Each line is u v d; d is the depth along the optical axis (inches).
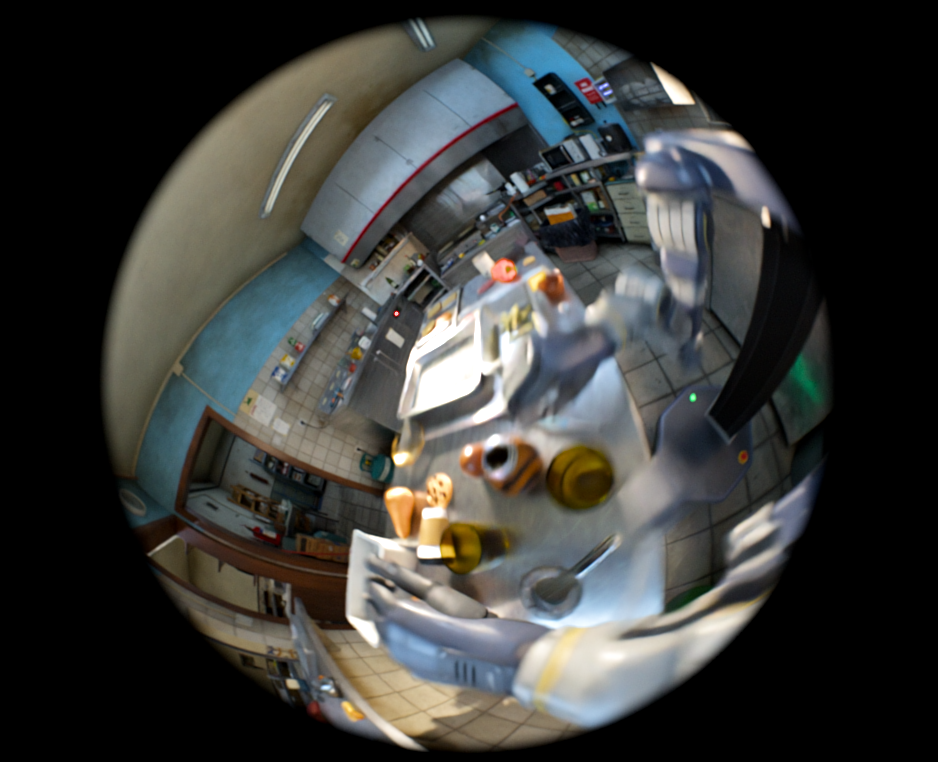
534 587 7.49
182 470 17.48
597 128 22.19
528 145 50.39
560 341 7.69
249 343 53.60
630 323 7.02
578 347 7.27
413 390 27.44
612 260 59.44
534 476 9.72
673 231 5.55
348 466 75.40
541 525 9.69
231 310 46.67
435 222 105.15
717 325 24.94
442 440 19.14
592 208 56.79
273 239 52.90
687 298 8.22
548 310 18.36
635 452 8.32
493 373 19.18
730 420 12.53
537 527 9.76
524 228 84.53
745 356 7.61
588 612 4.88
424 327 42.84
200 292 25.00
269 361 60.43
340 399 66.13
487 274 34.35
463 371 22.06
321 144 27.11
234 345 47.42
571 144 33.49
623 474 8.23
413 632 2.27
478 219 91.32
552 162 48.54
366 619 9.25
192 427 26.15
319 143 25.87
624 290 8.03
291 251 76.35
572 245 64.44
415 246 116.21
